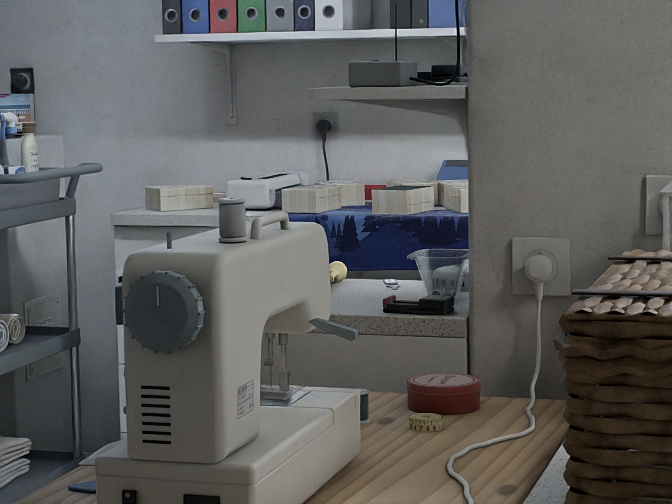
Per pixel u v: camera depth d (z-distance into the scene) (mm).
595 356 1060
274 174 4311
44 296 4618
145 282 1506
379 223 3850
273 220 1689
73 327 4330
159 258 1539
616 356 1052
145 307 1506
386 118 4440
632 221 2240
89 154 4714
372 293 2601
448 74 2605
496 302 2310
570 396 1092
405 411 2164
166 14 4256
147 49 4623
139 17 4619
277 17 4174
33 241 4557
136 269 1538
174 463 1547
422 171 4427
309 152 4516
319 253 1814
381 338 2367
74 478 1833
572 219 2264
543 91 2256
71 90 4707
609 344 1058
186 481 1545
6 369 3940
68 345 4270
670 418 1054
